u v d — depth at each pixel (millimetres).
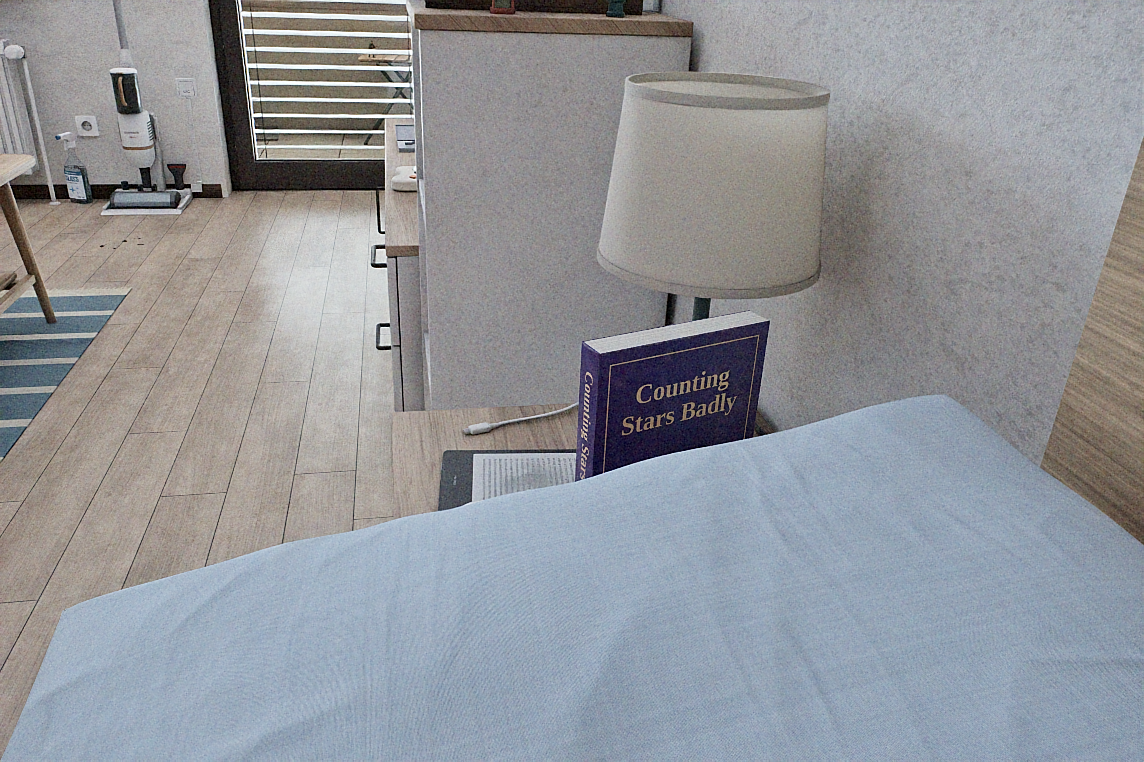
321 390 2172
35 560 1536
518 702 271
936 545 317
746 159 663
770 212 682
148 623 362
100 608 403
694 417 610
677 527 340
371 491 1773
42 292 2428
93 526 1632
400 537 376
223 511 1691
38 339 2372
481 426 883
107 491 1737
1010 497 348
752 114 653
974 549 313
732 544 326
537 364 1266
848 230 775
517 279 1205
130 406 2060
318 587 352
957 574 300
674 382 588
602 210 1185
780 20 890
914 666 263
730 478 377
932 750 236
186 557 1560
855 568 307
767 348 959
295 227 3440
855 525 331
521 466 811
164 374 2220
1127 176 477
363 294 2794
